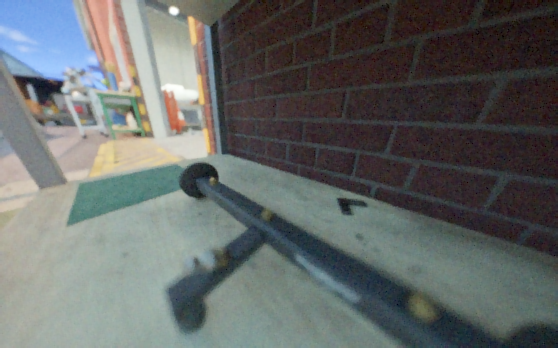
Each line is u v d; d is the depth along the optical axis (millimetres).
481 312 123
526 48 172
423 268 164
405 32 239
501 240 207
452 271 160
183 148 1756
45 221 217
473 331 76
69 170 939
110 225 215
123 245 182
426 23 221
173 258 168
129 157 1296
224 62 585
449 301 132
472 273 158
